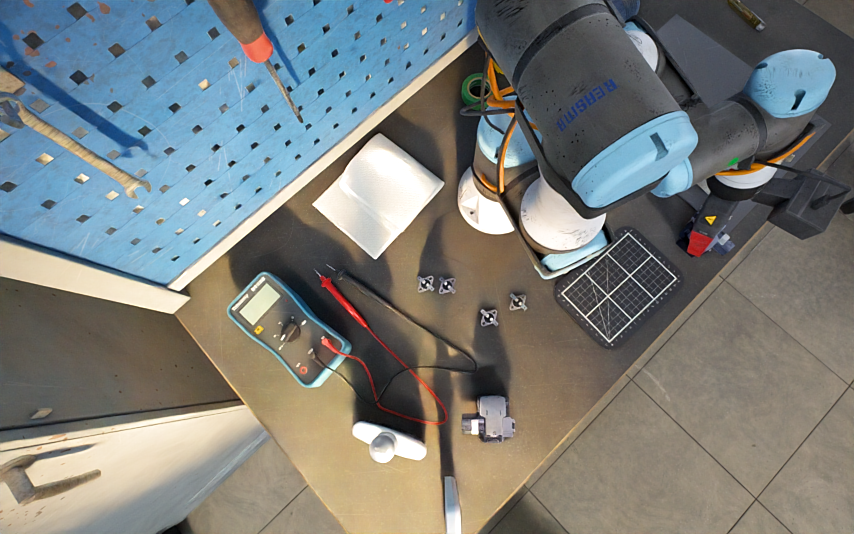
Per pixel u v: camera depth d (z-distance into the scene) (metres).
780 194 0.473
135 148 0.417
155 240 0.528
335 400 0.617
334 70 0.535
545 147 0.292
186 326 0.652
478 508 0.575
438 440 0.598
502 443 0.594
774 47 0.731
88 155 0.346
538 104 0.268
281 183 0.628
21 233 0.397
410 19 0.568
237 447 1.073
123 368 0.610
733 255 0.646
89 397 0.512
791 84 0.363
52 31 0.303
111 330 0.659
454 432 0.600
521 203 0.454
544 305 0.638
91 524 0.711
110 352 0.614
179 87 0.403
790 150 0.411
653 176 0.268
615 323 0.625
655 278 0.639
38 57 0.308
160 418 0.597
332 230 0.681
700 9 0.756
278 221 0.689
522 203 0.453
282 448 0.604
